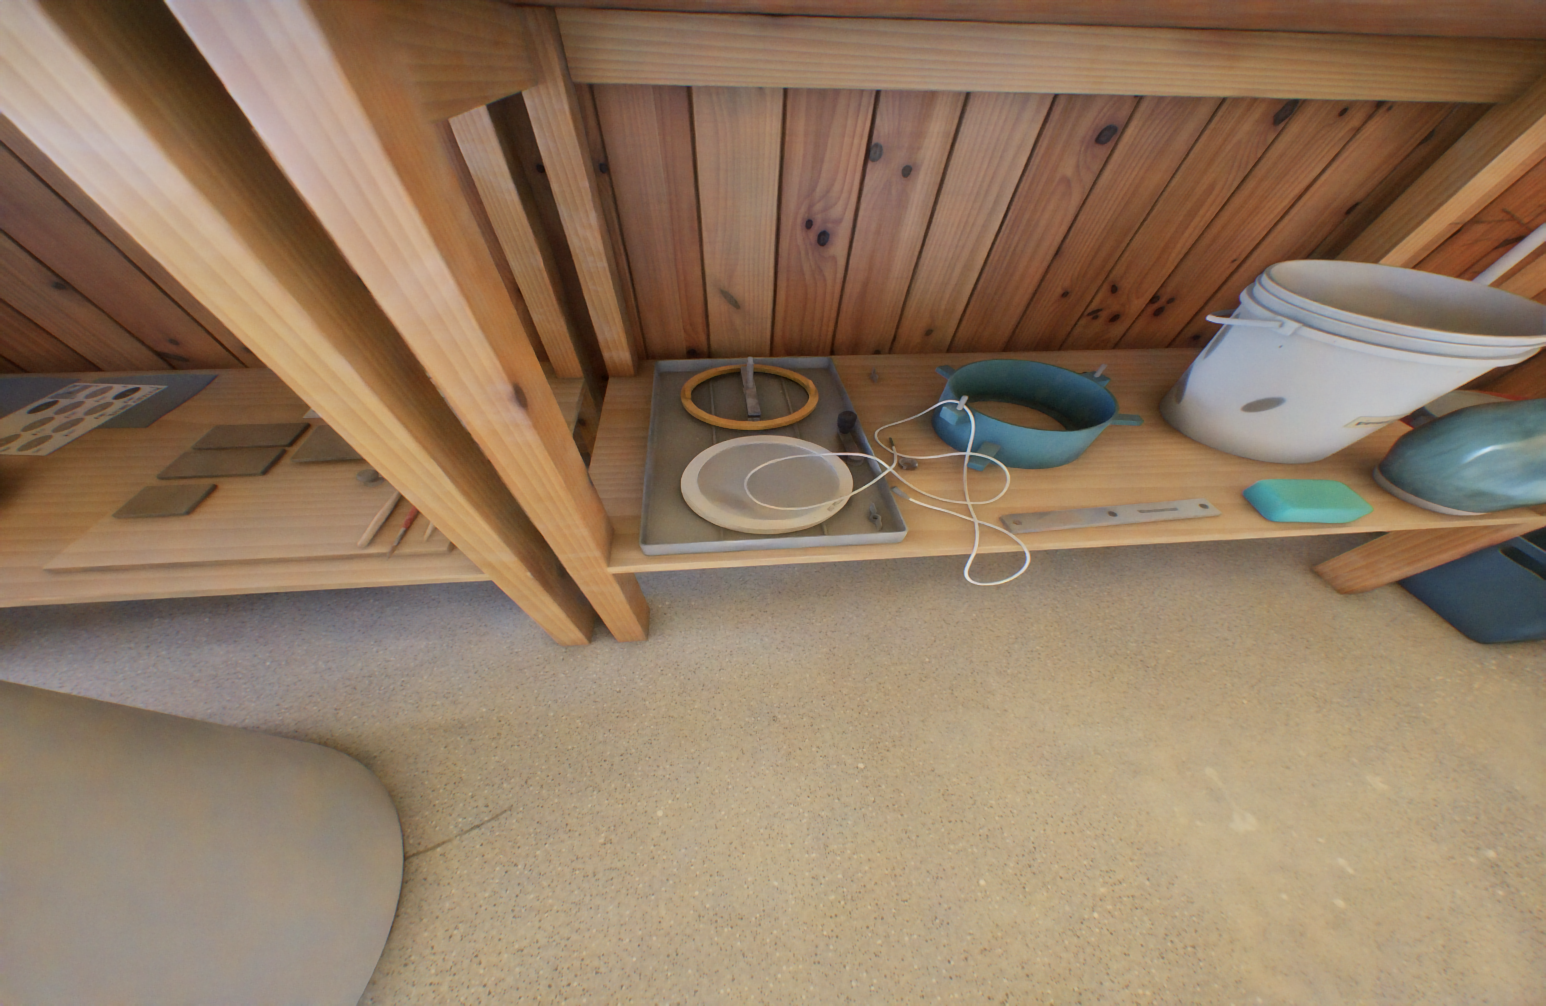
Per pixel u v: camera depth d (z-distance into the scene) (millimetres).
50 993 267
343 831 502
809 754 676
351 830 513
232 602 832
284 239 268
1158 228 813
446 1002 497
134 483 654
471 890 562
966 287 877
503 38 440
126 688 722
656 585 877
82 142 205
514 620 819
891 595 872
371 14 214
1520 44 611
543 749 674
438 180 259
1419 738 710
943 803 637
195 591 536
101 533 576
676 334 911
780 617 834
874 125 659
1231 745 698
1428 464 636
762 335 927
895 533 583
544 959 522
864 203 741
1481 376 1200
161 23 213
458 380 324
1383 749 698
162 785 366
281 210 267
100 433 730
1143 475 712
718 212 735
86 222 680
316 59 189
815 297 869
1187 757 684
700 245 777
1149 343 1023
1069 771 668
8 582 536
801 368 912
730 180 700
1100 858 597
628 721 703
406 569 561
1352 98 646
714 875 577
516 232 660
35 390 808
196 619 807
